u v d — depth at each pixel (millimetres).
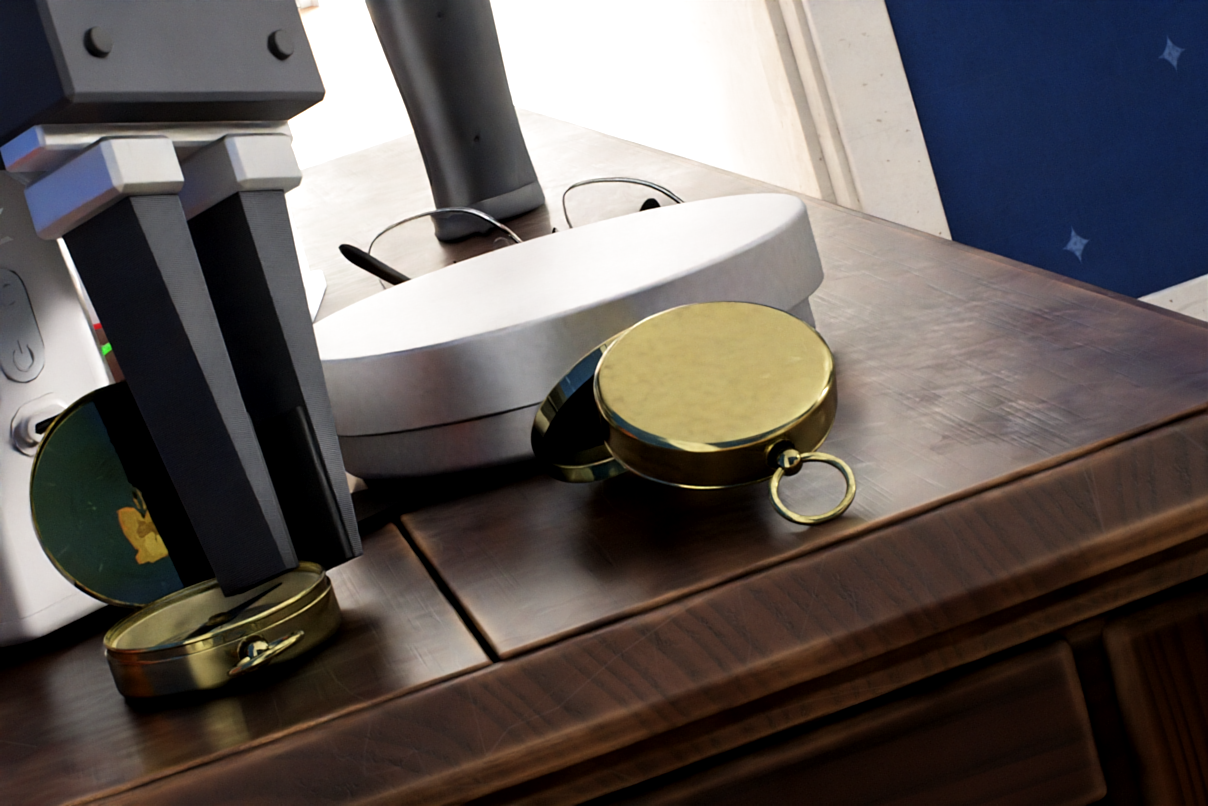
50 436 618
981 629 544
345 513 612
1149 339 615
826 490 577
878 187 2590
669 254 689
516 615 557
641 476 575
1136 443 549
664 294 659
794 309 695
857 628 530
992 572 535
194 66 611
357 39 7470
